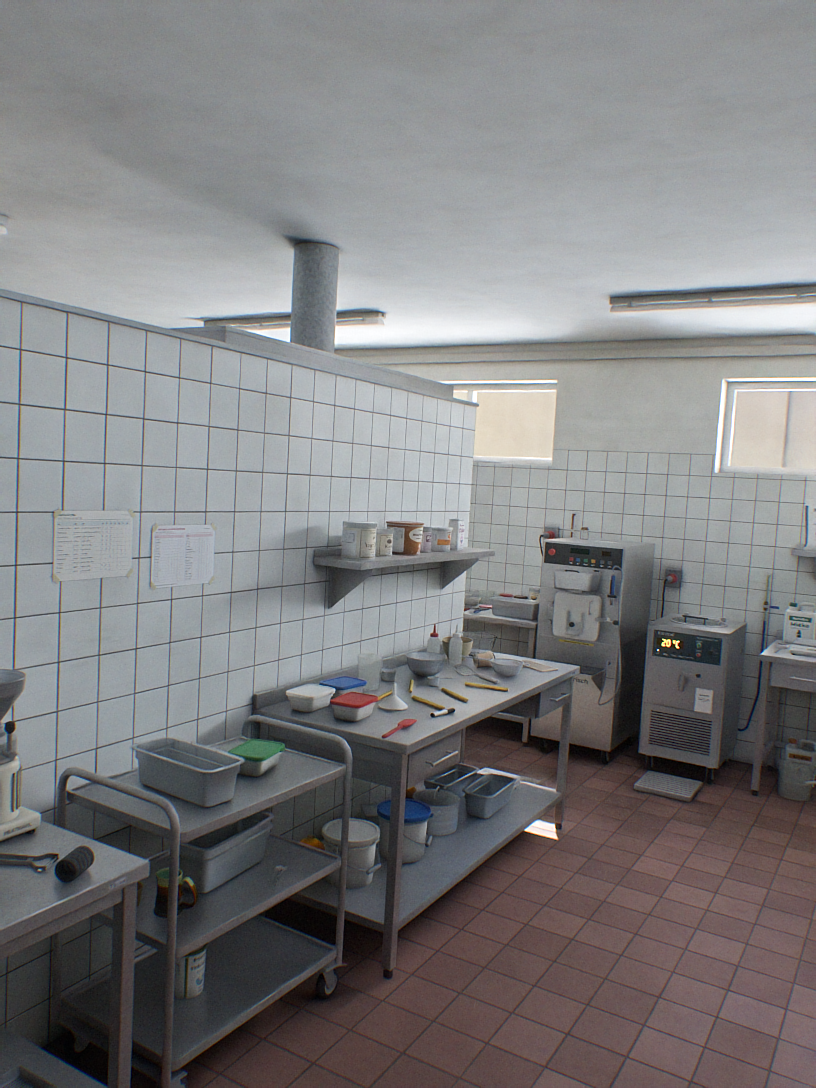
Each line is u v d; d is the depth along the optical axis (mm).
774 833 4779
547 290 4882
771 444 8450
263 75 2440
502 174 3108
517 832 4130
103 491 2710
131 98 2643
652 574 6222
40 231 4239
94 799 2532
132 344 2755
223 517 3183
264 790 2714
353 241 4098
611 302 4966
